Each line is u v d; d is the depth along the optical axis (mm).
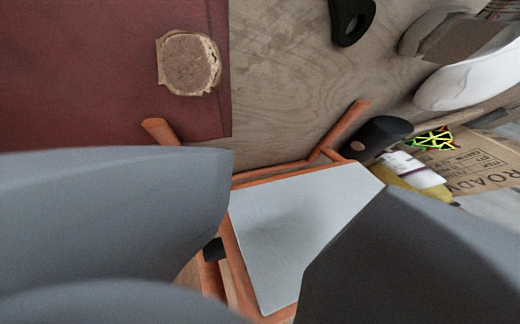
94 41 66
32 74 70
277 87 119
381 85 154
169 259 54
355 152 248
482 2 102
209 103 112
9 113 82
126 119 105
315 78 121
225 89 105
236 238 102
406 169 377
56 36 62
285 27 83
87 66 73
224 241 105
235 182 308
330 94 144
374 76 139
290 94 129
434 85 150
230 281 300
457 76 135
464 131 478
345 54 109
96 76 78
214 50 71
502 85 130
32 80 72
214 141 160
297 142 220
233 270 94
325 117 179
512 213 845
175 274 63
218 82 79
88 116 96
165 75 73
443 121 266
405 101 199
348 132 239
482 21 77
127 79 83
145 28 67
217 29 74
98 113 96
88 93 84
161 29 68
